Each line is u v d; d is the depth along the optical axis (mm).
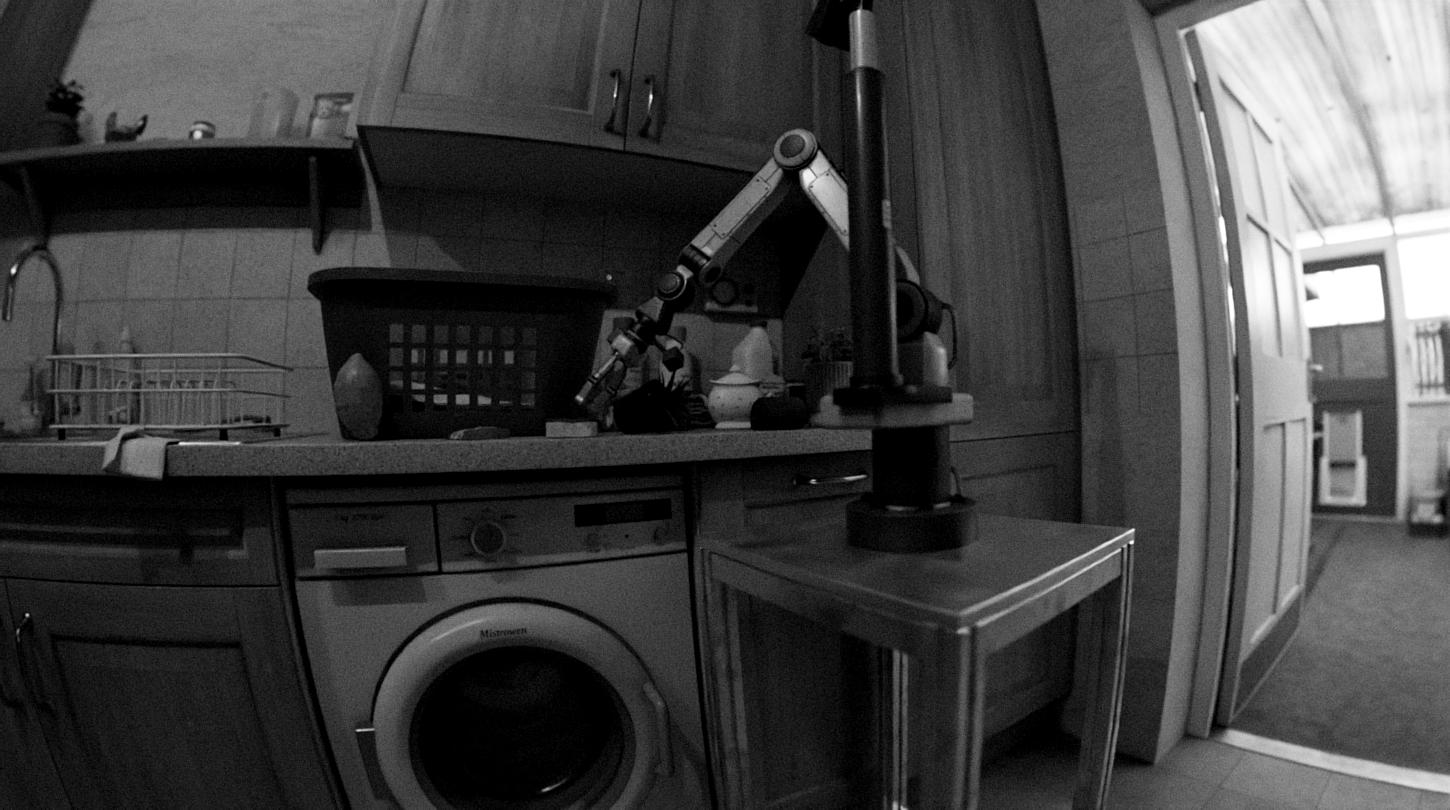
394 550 614
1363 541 2730
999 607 487
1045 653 1354
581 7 998
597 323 907
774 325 1610
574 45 994
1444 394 4960
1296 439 1662
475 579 698
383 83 782
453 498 689
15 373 450
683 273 830
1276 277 1557
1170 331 1240
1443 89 1631
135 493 393
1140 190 1284
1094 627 702
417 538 653
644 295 1402
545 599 753
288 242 906
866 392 613
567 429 753
